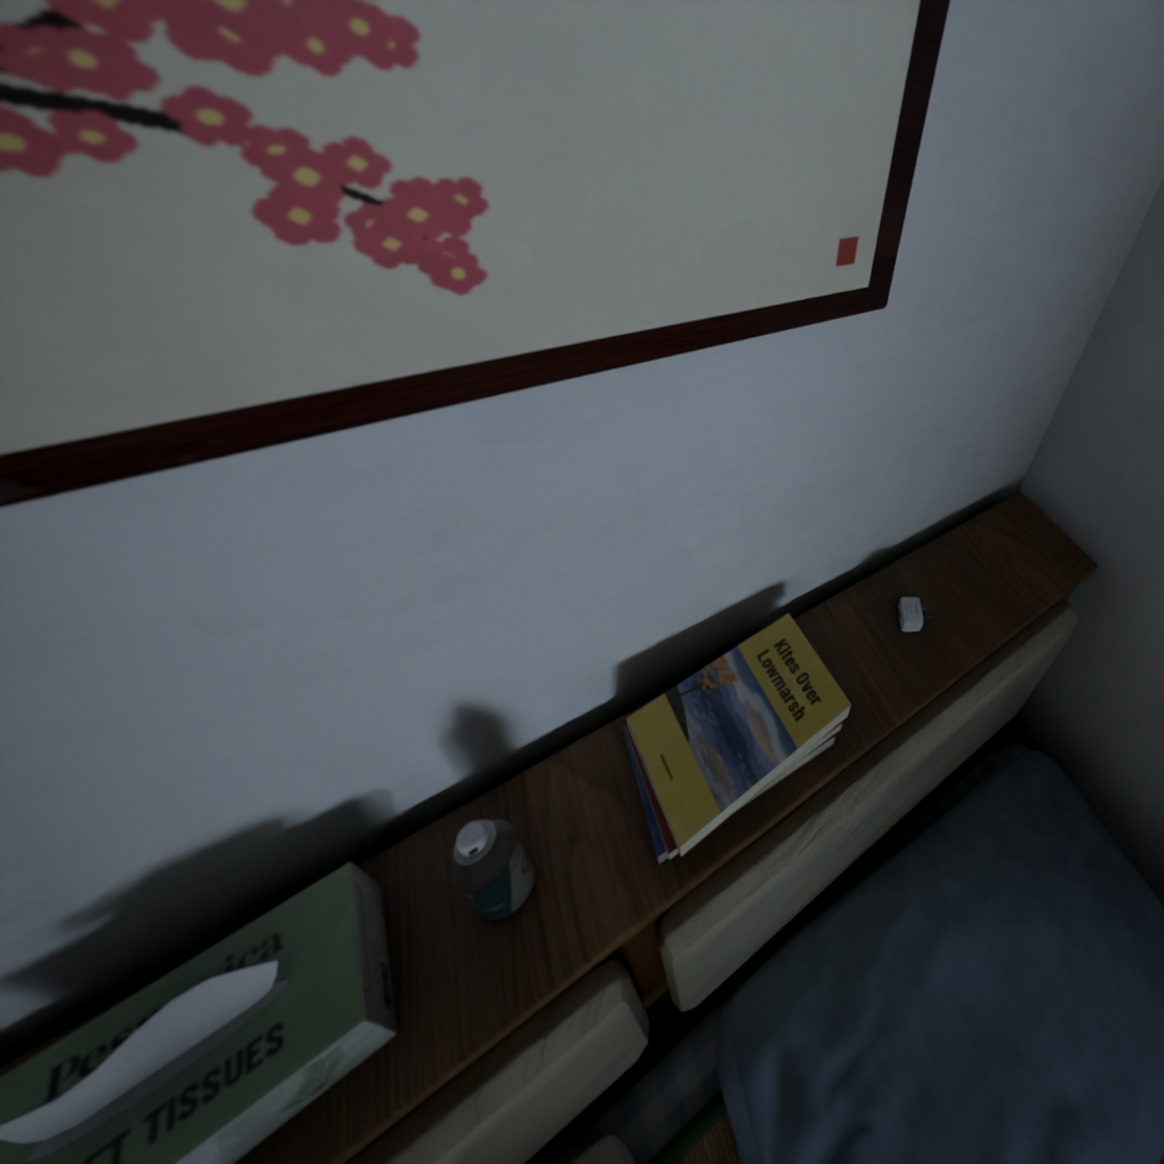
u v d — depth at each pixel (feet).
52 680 1.014
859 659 2.404
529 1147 1.918
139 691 1.112
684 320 1.307
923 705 2.336
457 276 0.978
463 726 1.729
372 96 0.791
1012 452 3.216
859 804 2.181
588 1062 1.742
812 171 1.292
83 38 0.628
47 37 0.614
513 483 1.362
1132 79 1.955
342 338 0.927
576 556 1.620
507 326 1.075
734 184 1.194
